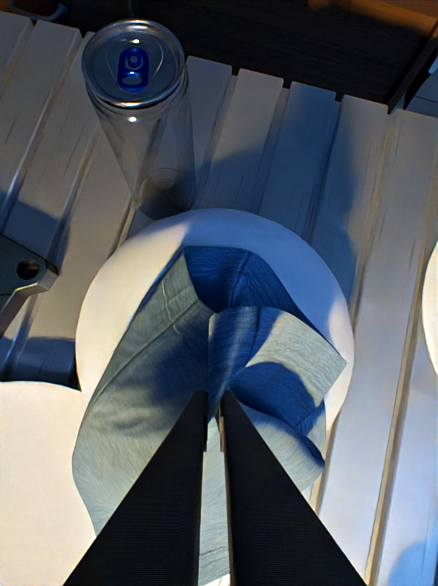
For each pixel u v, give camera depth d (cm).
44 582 28.4
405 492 31.3
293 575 5.5
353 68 78.6
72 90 38.1
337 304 29.7
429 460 31.8
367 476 31.4
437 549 30.4
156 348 22.6
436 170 38.7
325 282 30.0
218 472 21.4
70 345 33.0
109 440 21.5
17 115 37.4
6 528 29.0
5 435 29.8
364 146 37.7
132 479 18.7
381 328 34.0
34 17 79.2
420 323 34.2
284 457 19.7
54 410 30.0
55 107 37.7
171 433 10.7
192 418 11.9
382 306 34.4
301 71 83.4
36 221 35.2
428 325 33.7
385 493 32.0
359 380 33.0
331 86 84.8
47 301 33.7
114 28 21.3
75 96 38.0
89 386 28.2
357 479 31.4
